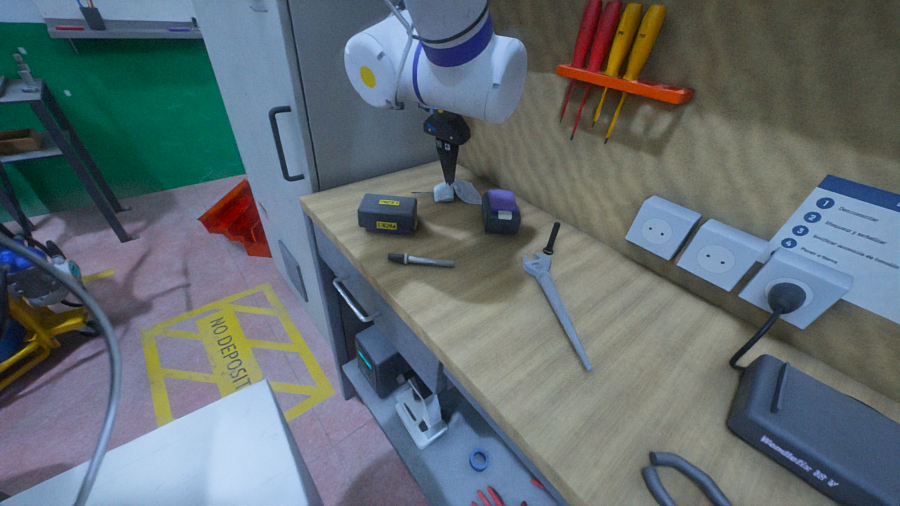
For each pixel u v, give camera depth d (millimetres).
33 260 292
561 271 648
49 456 1115
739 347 534
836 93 421
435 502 892
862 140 419
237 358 1439
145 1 1918
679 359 506
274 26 633
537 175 804
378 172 913
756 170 502
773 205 502
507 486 934
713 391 468
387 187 860
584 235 754
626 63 581
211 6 918
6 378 1229
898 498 334
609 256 699
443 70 406
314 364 1444
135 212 2207
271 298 1716
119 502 316
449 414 1078
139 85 2084
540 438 400
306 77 679
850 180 437
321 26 650
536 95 732
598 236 738
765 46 452
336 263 762
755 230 528
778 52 446
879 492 339
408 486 1121
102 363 1378
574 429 412
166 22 2017
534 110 749
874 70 395
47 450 1128
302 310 1671
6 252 1151
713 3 476
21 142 1600
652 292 621
